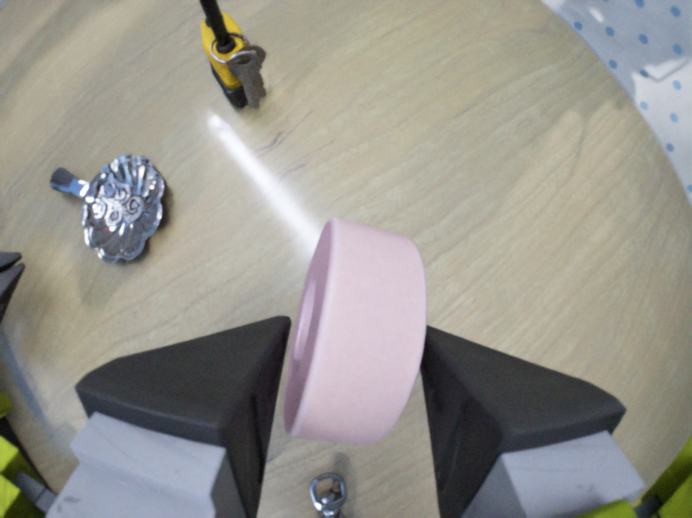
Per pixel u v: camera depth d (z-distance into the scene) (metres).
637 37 0.164
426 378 0.079
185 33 0.203
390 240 0.087
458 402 0.055
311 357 0.069
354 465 0.181
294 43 0.205
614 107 0.217
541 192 0.203
